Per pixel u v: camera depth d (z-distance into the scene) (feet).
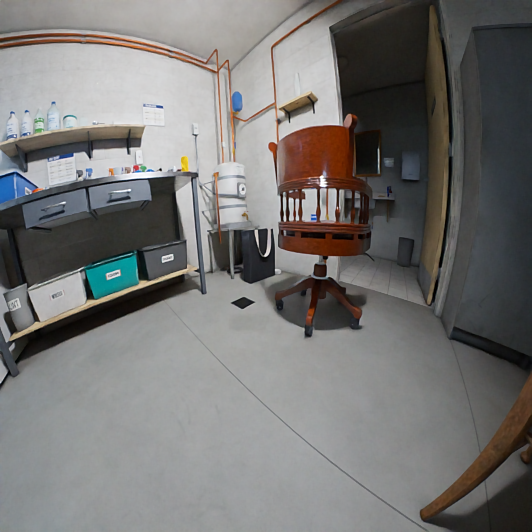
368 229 2.680
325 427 1.587
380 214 7.500
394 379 1.833
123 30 2.899
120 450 1.456
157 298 5.392
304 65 3.706
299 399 1.963
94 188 2.792
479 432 0.745
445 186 2.290
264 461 1.412
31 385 1.982
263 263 5.920
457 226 2.046
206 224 7.085
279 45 3.973
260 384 2.254
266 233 5.712
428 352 2.005
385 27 2.465
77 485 1.035
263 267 5.965
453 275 2.214
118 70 3.416
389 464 1.059
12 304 2.127
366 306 3.705
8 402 1.530
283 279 5.920
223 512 1.068
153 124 4.722
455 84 1.168
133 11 2.461
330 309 3.800
